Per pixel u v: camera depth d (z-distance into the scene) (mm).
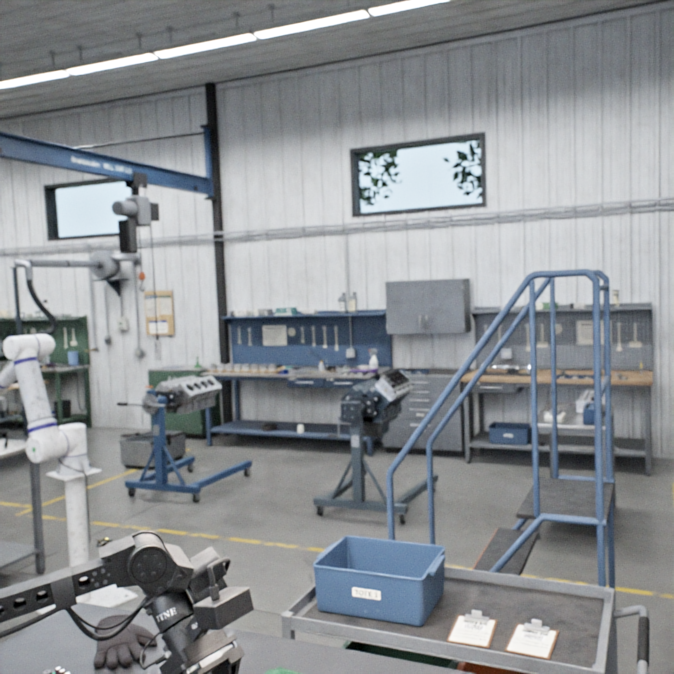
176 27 7190
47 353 4397
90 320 10218
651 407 7361
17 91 9184
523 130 7651
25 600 993
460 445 7607
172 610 1033
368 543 2480
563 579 4502
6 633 946
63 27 7111
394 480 6878
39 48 7627
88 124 9972
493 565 2862
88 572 994
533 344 2622
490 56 7730
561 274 2561
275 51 7979
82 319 10158
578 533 5293
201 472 7474
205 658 1013
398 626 2155
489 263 7896
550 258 7640
